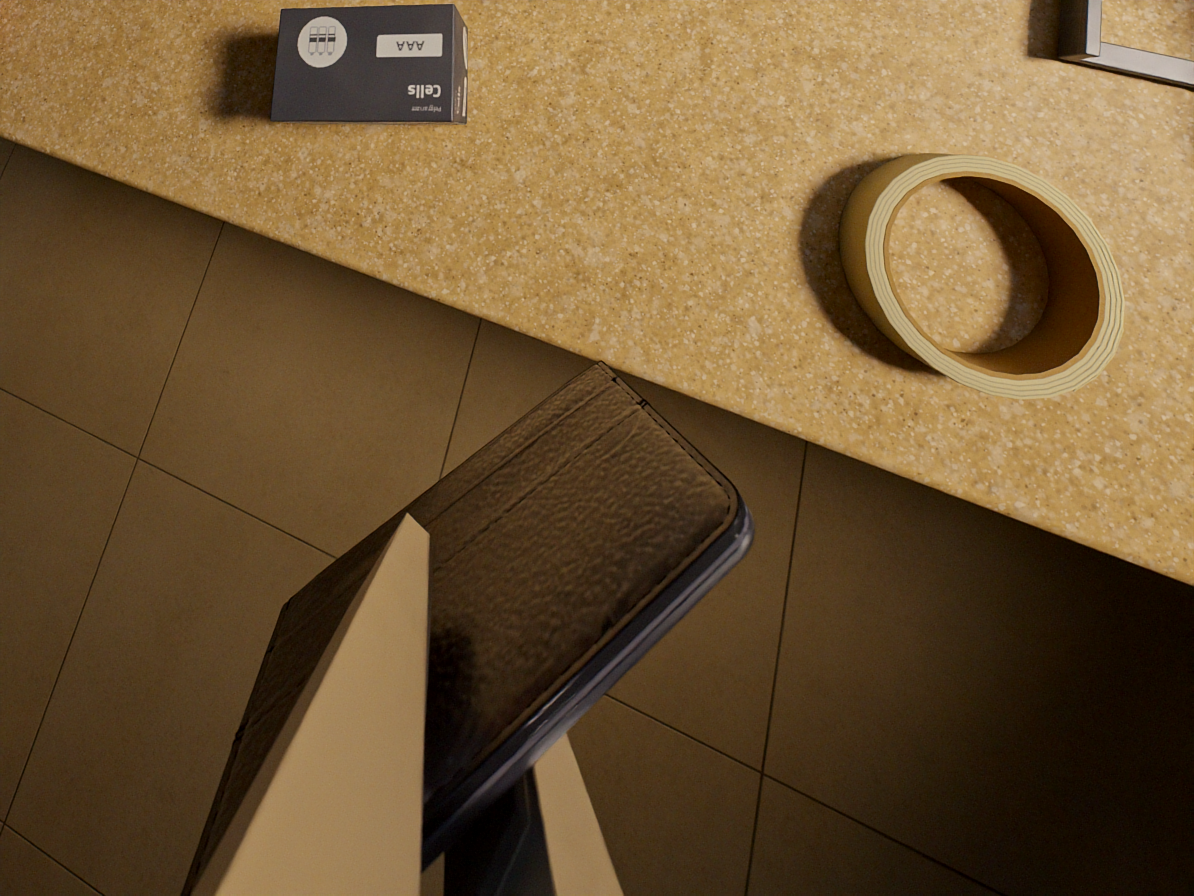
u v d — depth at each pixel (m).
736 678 0.770
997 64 0.229
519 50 0.261
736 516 0.074
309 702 0.054
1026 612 0.744
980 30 0.234
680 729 0.765
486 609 0.083
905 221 0.220
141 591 0.908
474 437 0.894
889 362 0.209
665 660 0.787
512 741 0.064
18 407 1.016
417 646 0.069
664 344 0.221
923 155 0.218
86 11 0.304
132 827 0.829
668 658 0.787
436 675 0.077
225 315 1.003
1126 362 0.198
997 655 0.737
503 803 0.063
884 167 0.221
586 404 0.122
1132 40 0.224
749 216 0.229
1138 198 0.210
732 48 0.247
